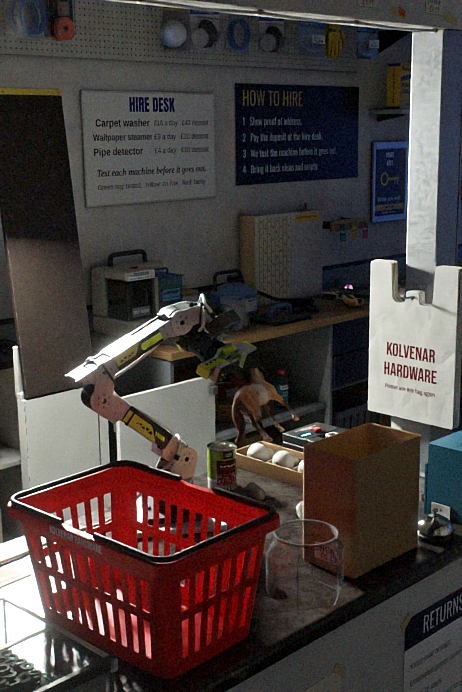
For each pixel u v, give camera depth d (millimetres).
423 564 2066
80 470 3646
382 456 2004
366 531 2000
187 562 1568
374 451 2193
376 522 2022
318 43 5041
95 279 4363
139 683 1630
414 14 2233
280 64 5095
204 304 2204
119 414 2168
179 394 3918
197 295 4807
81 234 4375
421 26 2280
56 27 3944
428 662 2183
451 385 2445
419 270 2494
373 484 1995
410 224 2491
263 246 5041
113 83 4385
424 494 2316
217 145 4886
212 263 4976
